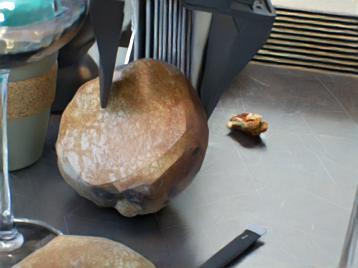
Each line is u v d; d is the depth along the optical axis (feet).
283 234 1.959
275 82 2.715
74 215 2.004
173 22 2.260
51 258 1.479
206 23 2.418
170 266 1.839
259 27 1.943
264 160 2.264
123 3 1.866
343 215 2.037
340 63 2.825
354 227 1.032
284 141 2.363
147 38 2.283
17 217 1.989
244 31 1.943
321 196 2.111
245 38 1.953
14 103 2.063
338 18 2.767
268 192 2.121
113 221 1.987
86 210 2.025
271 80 2.728
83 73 2.529
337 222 2.009
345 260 0.976
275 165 2.242
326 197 2.107
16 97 2.058
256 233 1.926
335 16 2.776
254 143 2.347
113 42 1.914
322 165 2.249
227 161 2.254
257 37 1.956
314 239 1.944
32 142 2.160
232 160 2.259
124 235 1.937
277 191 2.126
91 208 2.033
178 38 2.277
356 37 2.779
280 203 2.077
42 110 2.129
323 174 2.207
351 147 2.343
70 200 2.062
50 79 2.117
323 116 2.508
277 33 2.844
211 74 2.056
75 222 1.978
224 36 2.018
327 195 2.116
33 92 2.079
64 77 2.486
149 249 1.892
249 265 1.850
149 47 2.294
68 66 2.509
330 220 2.016
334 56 2.820
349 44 2.790
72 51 2.476
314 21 2.791
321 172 2.216
